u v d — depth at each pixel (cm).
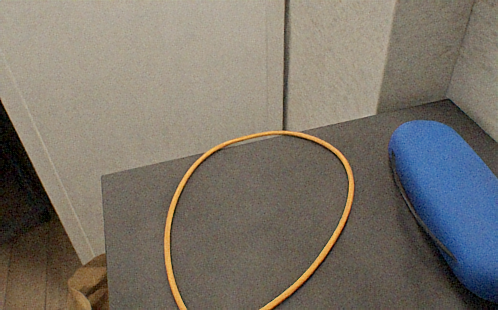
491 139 39.9
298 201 36.1
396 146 35.7
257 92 98.4
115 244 34.1
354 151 39.9
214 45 88.5
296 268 31.6
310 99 64.6
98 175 102.0
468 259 27.5
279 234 33.8
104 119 92.9
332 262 31.7
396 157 35.6
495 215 29.0
